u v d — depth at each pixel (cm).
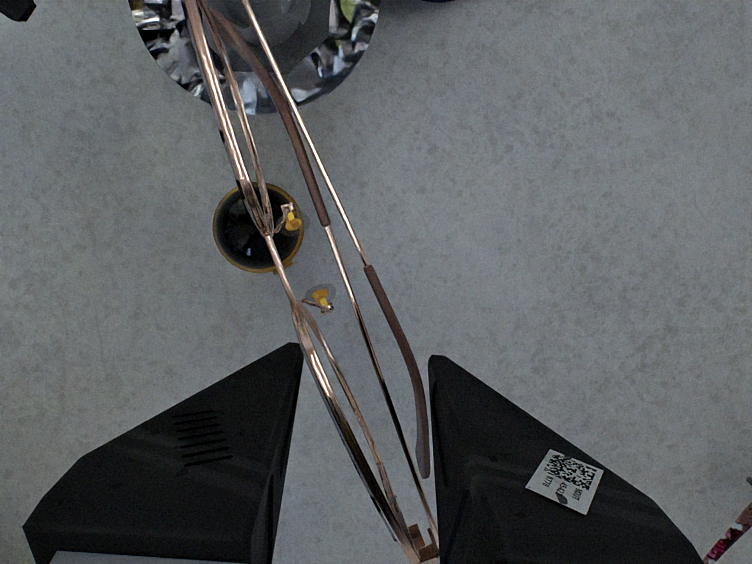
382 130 25.1
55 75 24.1
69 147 24.5
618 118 25.5
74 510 5.7
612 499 6.9
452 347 26.5
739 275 26.7
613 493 7.0
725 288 26.8
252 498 6.2
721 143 25.9
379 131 25.1
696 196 26.2
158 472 6.5
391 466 27.0
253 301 25.7
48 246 25.0
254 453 7.1
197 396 8.6
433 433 10.3
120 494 6.0
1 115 24.2
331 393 9.4
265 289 25.7
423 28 24.6
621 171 25.8
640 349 26.9
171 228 25.1
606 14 24.9
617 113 25.5
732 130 25.9
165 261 25.3
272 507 7.8
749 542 28.5
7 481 26.2
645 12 25.0
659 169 25.9
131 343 25.7
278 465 8.0
